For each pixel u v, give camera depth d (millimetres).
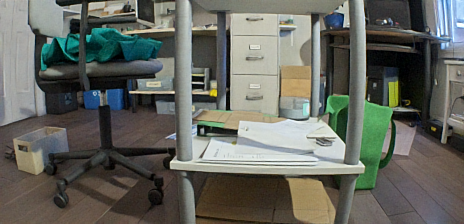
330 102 1289
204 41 3026
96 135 1791
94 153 1061
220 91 1298
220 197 960
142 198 962
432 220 662
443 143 1465
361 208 853
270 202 918
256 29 2276
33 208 751
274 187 1036
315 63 1231
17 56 2017
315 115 1264
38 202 802
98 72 820
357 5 601
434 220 659
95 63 820
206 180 1146
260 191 1004
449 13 1758
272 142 845
